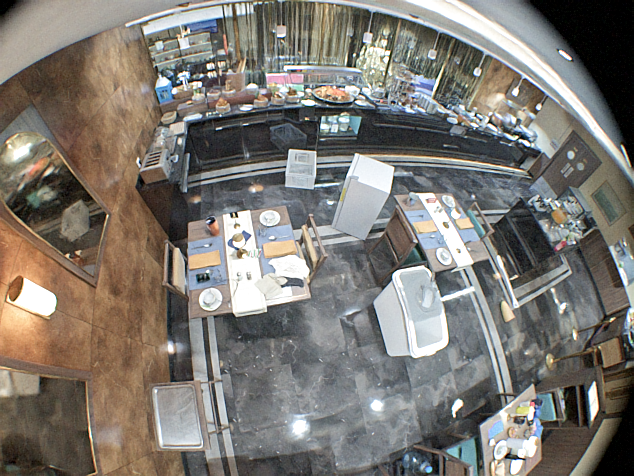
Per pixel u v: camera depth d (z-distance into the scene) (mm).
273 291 1666
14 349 537
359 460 1696
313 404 1971
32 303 612
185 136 2319
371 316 2324
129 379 1348
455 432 1681
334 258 2631
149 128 2233
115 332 1333
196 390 1397
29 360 602
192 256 1786
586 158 1756
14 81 398
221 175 3296
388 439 1764
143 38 1724
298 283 1677
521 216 2100
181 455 1668
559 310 2130
